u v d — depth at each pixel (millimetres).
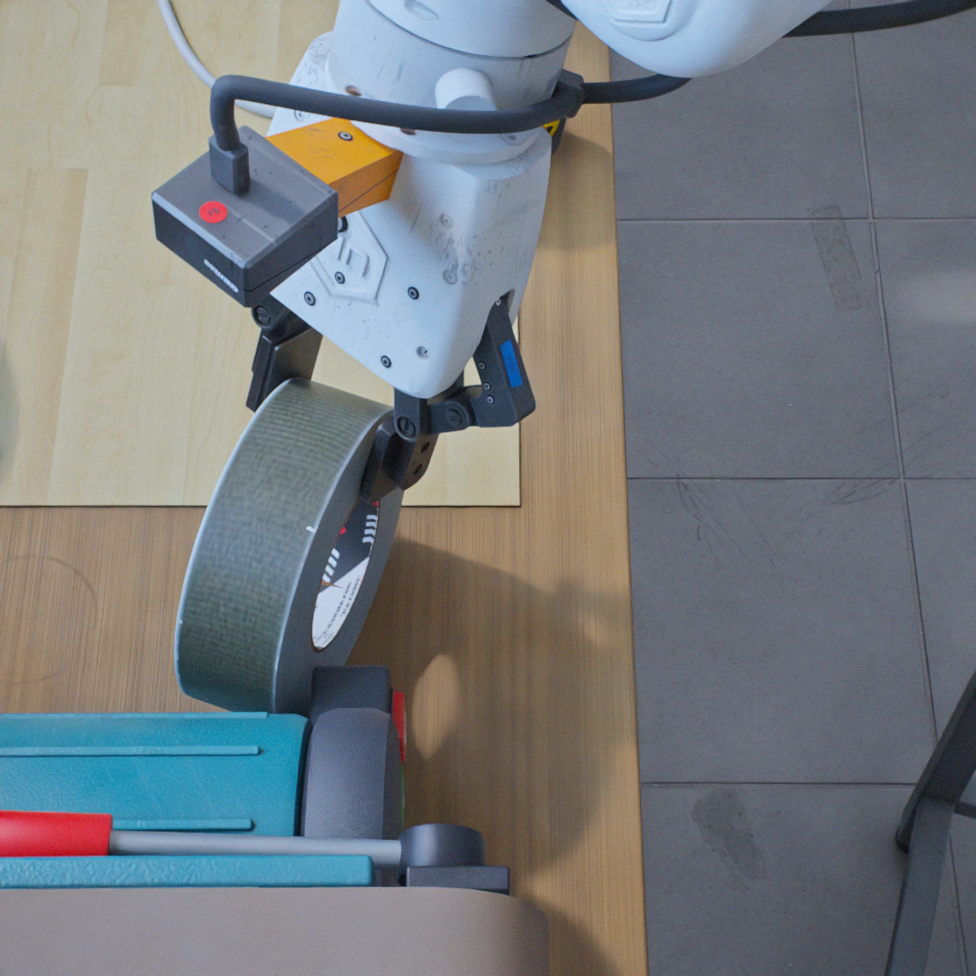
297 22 1028
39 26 1026
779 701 1797
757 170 2095
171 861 567
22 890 557
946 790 1593
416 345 703
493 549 879
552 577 872
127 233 962
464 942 551
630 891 802
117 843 582
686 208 2071
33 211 968
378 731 697
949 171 2094
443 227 672
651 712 1791
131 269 951
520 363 720
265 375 781
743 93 2147
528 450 904
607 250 959
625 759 830
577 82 678
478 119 612
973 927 1696
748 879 1715
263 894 556
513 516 887
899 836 1700
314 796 672
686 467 1917
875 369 1973
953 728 1507
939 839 1593
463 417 731
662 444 1930
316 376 921
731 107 2137
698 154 2106
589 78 1012
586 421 911
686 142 2114
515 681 847
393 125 600
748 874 1717
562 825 816
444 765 828
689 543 1876
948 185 2085
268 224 618
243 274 613
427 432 748
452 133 632
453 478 895
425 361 704
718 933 1692
